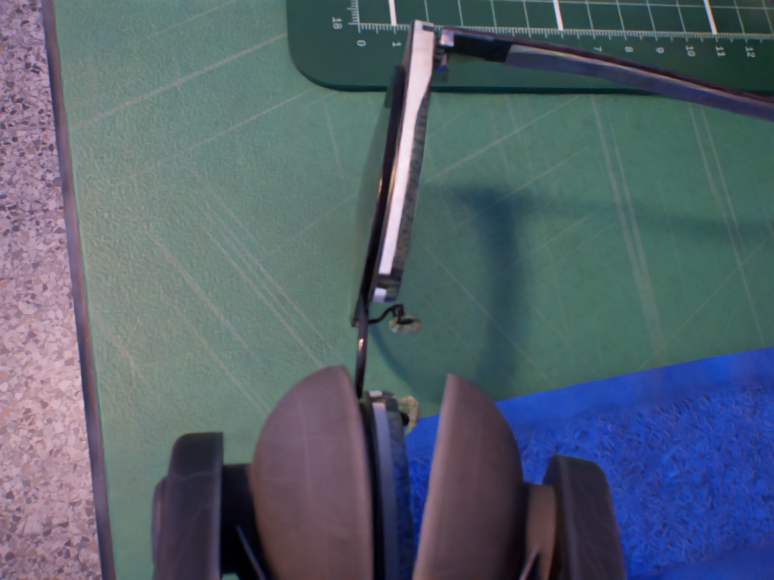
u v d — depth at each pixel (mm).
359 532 73
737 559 152
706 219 184
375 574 89
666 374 163
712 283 178
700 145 192
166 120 169
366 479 75
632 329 171
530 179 180
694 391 163
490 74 186
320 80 177
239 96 175
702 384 164
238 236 163
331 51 181
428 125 181
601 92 192
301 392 88
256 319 157
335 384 86
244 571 82
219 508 75
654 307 173
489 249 172
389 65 182
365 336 112
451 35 131
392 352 159
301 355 156
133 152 165
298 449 80
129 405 147
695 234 182
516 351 164
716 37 203
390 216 112
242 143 171
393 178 112
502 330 165
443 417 82
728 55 201
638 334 170
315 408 83
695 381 164
